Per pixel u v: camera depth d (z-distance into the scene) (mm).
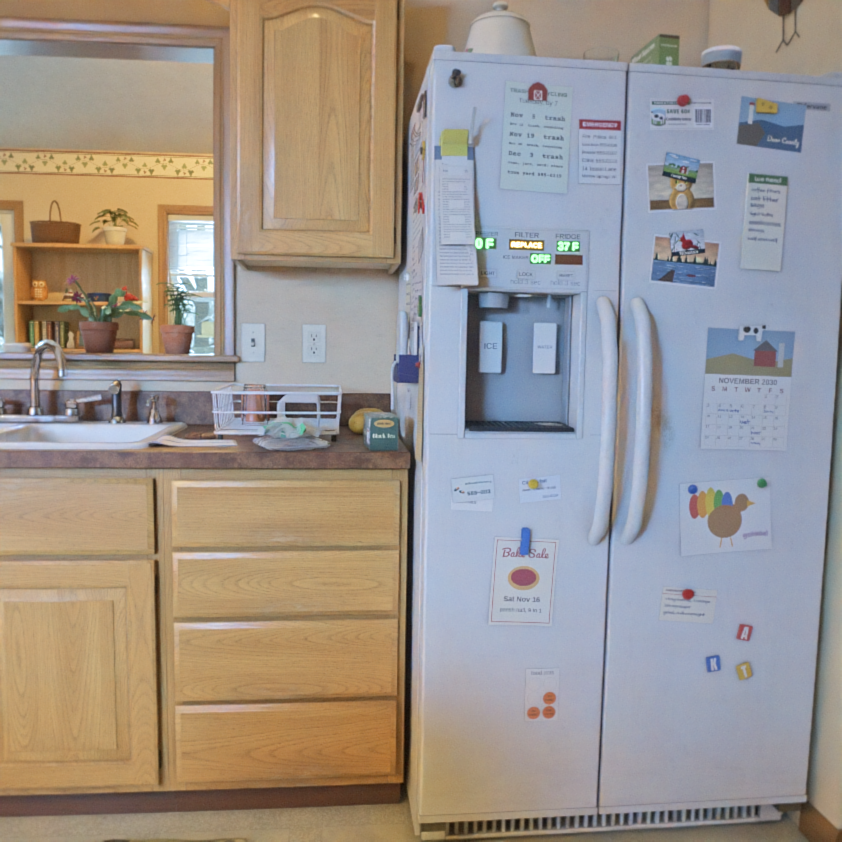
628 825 1874
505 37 1858
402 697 1911
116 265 5337
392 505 1843
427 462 1667
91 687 1809
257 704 1861
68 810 1926
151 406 2349
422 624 1712
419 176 1827
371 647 1869
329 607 1850
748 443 1736
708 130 1663
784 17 2021
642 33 2419
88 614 1793
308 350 2396
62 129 5045
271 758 1869
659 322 1691
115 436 2206
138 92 4708
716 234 1686
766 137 1677
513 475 1689
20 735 1802
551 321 1762
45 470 1772
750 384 1725
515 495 1693
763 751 1814
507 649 1724
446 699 1720
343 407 2410
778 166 1687
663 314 1690
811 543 1777
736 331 1710
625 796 1788
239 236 2034
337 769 1889
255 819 1934
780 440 1743
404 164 2230
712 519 1745
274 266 2361
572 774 1769
